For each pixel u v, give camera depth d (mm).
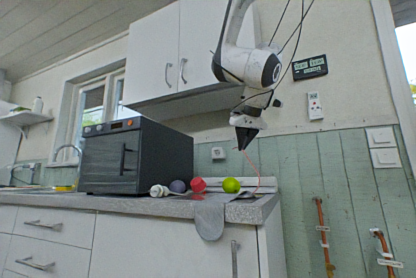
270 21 1173
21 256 823
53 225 714
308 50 1039
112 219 643
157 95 1005
